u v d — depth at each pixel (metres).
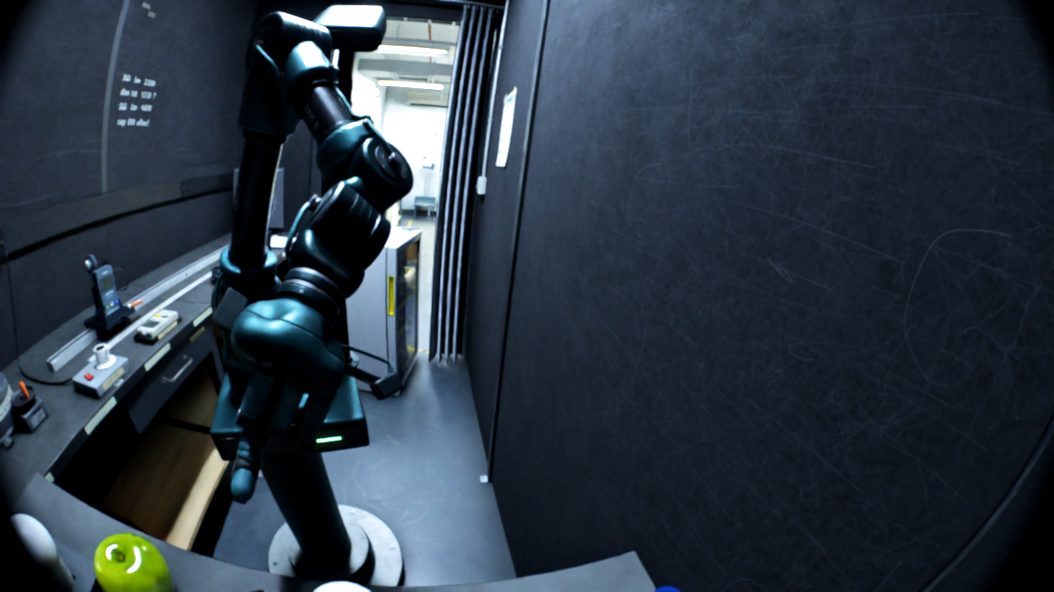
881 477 0.123
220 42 1.133
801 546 0.162
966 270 0.092
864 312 0.163
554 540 0.633
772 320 0.243
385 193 0.356
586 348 0.580
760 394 0.244
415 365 2.148
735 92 0.277
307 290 0.250
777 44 0.218
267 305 0.229
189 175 1.174
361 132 0.358
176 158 1.045
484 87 1.879
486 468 1.426
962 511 0.057
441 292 2.069
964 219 0.092
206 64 1.083
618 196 0.502
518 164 1.113
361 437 0.587
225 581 0.154
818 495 0.166
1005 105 0.050
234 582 0.158
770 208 0.248
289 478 0.587
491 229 1.530
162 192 0.967
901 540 0.089
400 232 1.889
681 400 0.343
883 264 0.150
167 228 1.049
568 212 0.688
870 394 0.149
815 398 0.192
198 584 0.134
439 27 4.223
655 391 0.389
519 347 0.991
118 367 0.411
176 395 1.064
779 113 0.230
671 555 0.301
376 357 0.301
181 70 0.910
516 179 1.128
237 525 0.786
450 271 2.064
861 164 0.163
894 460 0.118
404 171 0.385
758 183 0.260
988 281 0.076
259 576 0.178
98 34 0.368
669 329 0.376
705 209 0.328
